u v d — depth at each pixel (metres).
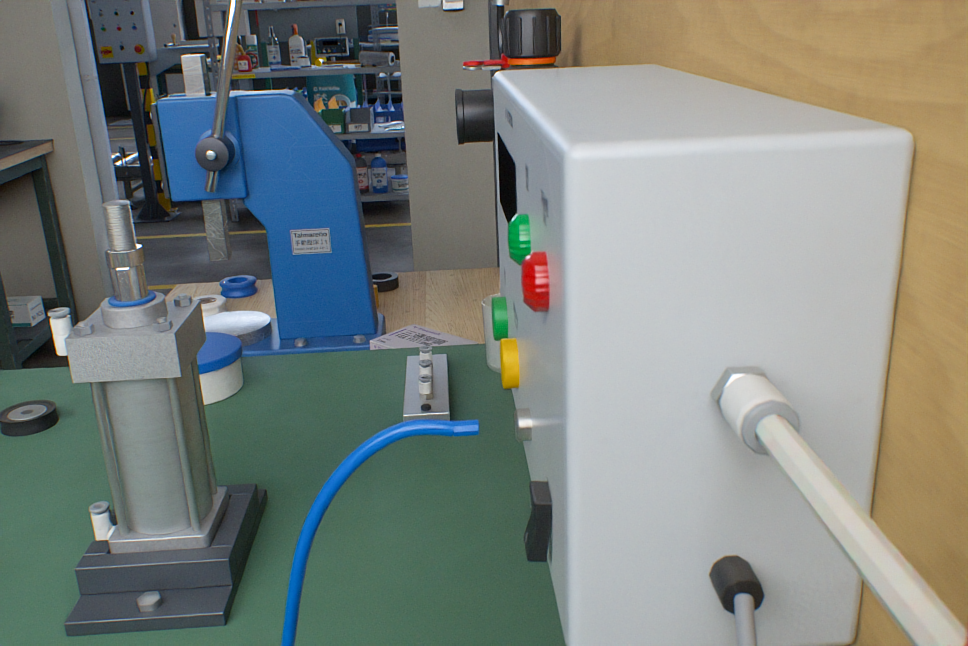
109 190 3.523
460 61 3.273
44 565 0.619
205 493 0.596
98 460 0.764
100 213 3.490
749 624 0.231
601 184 0.213
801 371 0.232
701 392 0.232
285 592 0.579
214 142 1.106
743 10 0.330
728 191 0.215
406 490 0.696
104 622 0.544
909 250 0.222
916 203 0.217
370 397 0.865
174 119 1.137
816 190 0.216
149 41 5.353
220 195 1.171
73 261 3.441
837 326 0.228
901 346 0.228
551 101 0.302
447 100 3.316
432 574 0.591
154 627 0.547
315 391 0.884
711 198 0.215
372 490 0.698
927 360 0.216
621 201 0.214
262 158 1.172
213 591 0.567
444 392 0.819
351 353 0.977
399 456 0.749
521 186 0.324
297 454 0.759
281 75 5.266
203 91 1.158
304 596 0.575
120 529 0.579
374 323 1.258
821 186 0.216
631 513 0.243
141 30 5.292
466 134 0.685
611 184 0.213
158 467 0.565
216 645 0.533
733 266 0.221
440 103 3.318
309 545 0.365
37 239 3.406
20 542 0.648
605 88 0.338
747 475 0.241
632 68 0.429
